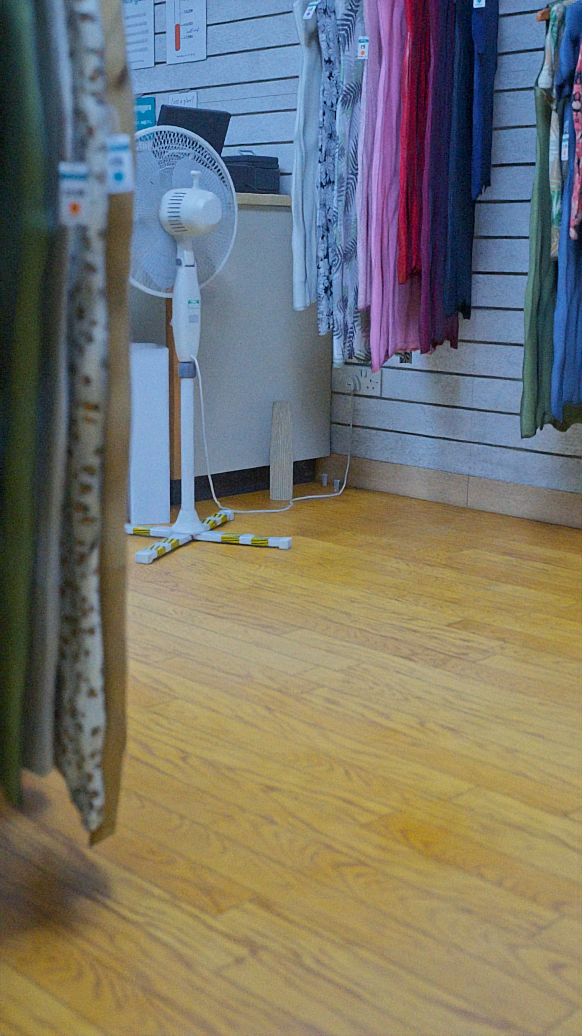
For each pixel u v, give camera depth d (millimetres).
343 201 3440
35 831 1729
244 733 2084
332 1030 1299
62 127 1200
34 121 1164
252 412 3987
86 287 1283
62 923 1497
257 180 4138
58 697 1447
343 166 3421
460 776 1926
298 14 3437
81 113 1250
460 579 3064
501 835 1734
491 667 2426
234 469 3971
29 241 1187
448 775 1929
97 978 1386
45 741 1409
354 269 3538
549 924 1508
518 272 3671
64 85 1199
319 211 3488
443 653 2506
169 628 2647
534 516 3730
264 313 3957
